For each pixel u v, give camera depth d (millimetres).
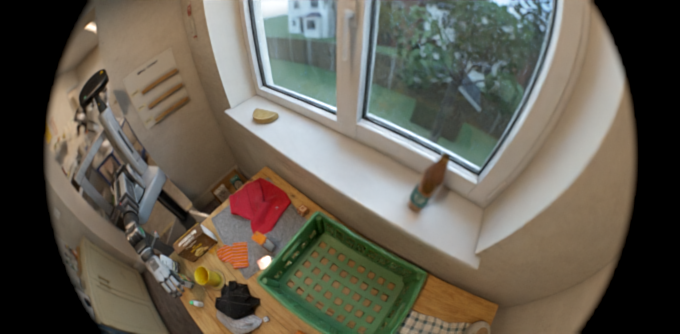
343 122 636
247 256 590
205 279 470
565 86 143
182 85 881
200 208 1436
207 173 1411
